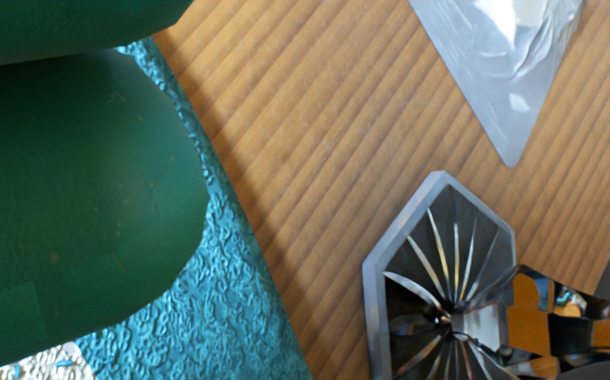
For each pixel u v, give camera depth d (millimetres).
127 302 77
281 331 206
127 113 74
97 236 73
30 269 72
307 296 223
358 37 238
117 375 177
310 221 224
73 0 65
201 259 191
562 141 310
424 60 258
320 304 226
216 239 194
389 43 247
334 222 230
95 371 174
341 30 234
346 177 234
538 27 284
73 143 72
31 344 76
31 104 73
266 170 215
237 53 209
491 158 280
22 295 72
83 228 72
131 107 75
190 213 77
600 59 329
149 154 74
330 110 230
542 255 299
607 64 332
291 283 219
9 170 71
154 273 77
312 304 224
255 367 200
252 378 200
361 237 237
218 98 205
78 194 72
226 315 195
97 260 73
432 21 261
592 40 325
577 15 318
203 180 80
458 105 269
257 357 201
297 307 221
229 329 195
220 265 194
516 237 289
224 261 195
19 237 71
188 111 189
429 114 259
